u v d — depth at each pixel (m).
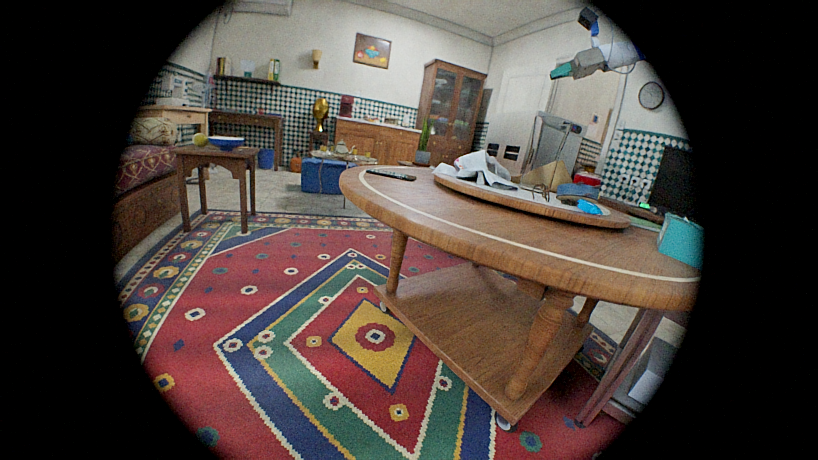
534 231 0.447
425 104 3.991
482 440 0.598
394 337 0.914
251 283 1.060
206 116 2.325
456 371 0.685
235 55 3.191
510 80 3.613
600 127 3.653
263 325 0.852
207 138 1.387
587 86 3.305
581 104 3.386
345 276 1.245
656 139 1.983
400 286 1.016
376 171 0.782
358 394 0.678
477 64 4.285
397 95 4.105
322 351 0.799
